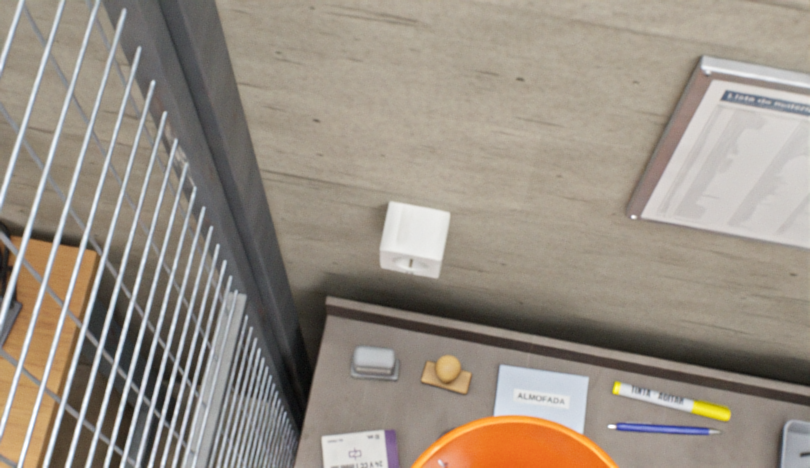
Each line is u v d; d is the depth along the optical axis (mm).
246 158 1156
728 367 1712
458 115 1132
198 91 964
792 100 963
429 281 1609
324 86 1129
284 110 1195
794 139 1023
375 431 1569
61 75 712
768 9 876
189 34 877
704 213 1200
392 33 1012
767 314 1477
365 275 1637
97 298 1830
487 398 1620
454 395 1620
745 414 1616
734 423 1612
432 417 1611
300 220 1483
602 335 1685
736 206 1171
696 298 1472
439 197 1329
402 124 1173
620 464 1595
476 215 1357
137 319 2116
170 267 1779
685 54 955
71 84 722
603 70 1003
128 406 2543
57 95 1268
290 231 1528
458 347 1640
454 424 1609
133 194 1511
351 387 1623
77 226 1679
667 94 1020
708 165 1100
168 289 1050
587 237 1355
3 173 1531
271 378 1743
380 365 1558
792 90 950
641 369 1606
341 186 1354
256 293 1429
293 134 1245
